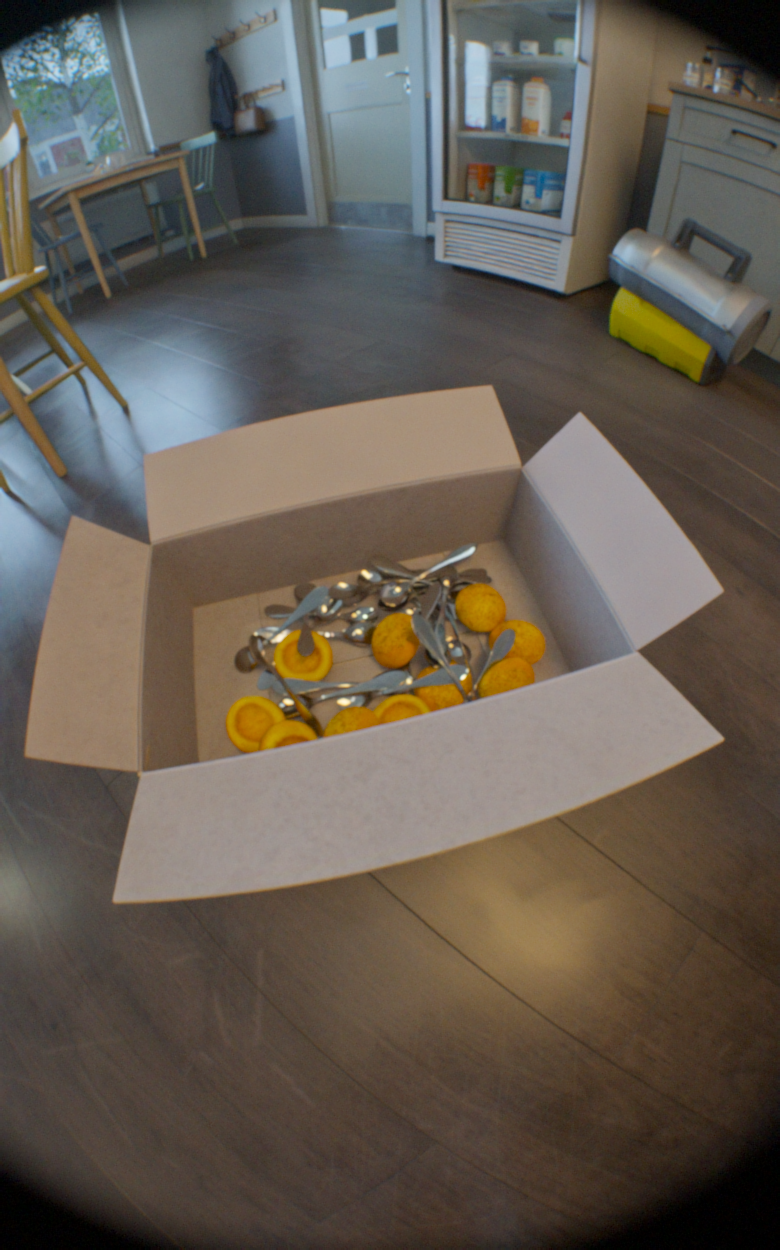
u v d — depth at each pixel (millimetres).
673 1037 291
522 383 964
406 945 396
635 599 407
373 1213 203
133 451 912
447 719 368
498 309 1266
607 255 1338
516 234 1240
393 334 1151
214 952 394
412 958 387
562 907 402
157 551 530
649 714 326
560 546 508
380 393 954
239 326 1297
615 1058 292
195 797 330
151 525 517
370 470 539
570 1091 278
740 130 511
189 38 1307
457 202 1245
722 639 562
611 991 339
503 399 922
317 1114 286
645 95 755
